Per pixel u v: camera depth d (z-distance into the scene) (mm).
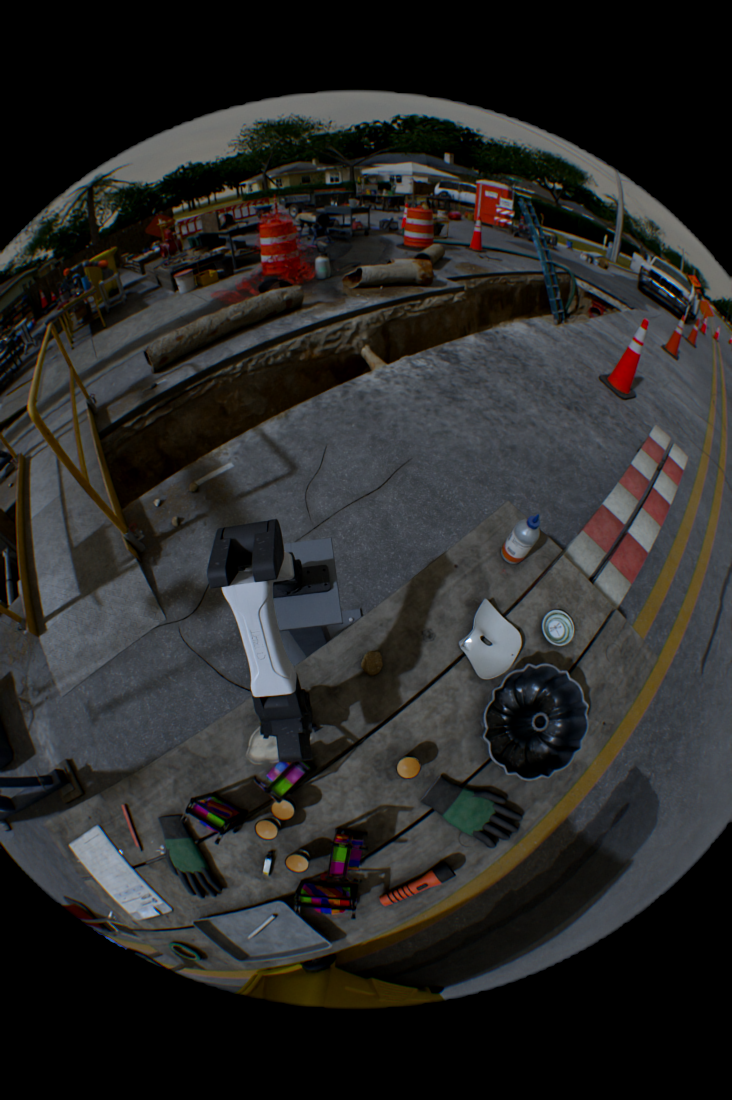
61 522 1954
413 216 4385
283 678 487
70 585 1715
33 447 2471
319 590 870
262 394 3377
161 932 358
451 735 715
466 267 4468
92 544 1854
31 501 2082
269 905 491
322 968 618
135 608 1689
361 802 646
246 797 647
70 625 1603
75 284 4874
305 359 3350
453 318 4214
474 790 645
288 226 3453
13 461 2229
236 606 454
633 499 1819
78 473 1283
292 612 854
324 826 617
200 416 3151
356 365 3769
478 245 5200
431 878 509
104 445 2587
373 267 3494
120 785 628
